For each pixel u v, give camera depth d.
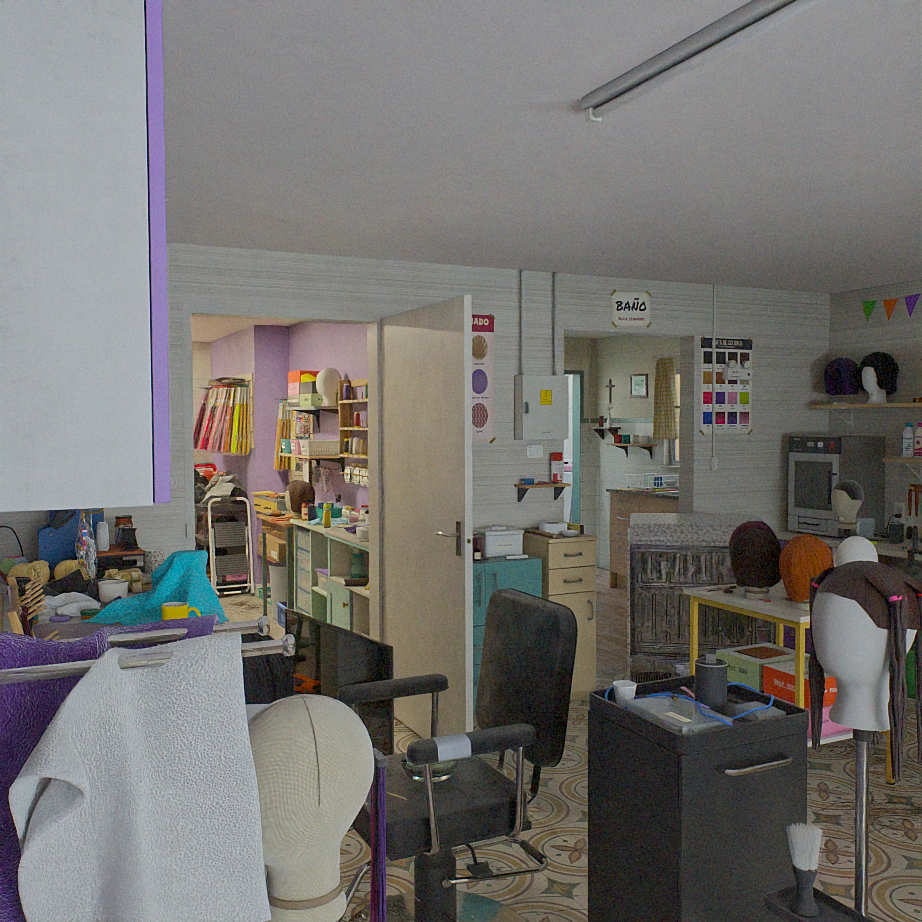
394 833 2.381
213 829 0.879
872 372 5.651
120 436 1.048
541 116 2.562
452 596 4.087
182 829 0.873
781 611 3.690
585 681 4.998
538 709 2.632
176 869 0.869
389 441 4.725
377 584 4.873
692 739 1.985
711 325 5.771
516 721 2.720
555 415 5.179
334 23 1.960
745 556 3.899
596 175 3.181
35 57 0.998
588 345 9.476
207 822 0.877
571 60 2.166
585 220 3.894
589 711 2.294
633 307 5.507
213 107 2.479
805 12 1.920
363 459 6.475
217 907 0.881
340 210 3.690
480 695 2.944
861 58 2.166
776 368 6.017
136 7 1.041
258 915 0.897
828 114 2.560
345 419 6.639
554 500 5.312
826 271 5.271
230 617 7.212
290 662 1.603
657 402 8.580
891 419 5.790
